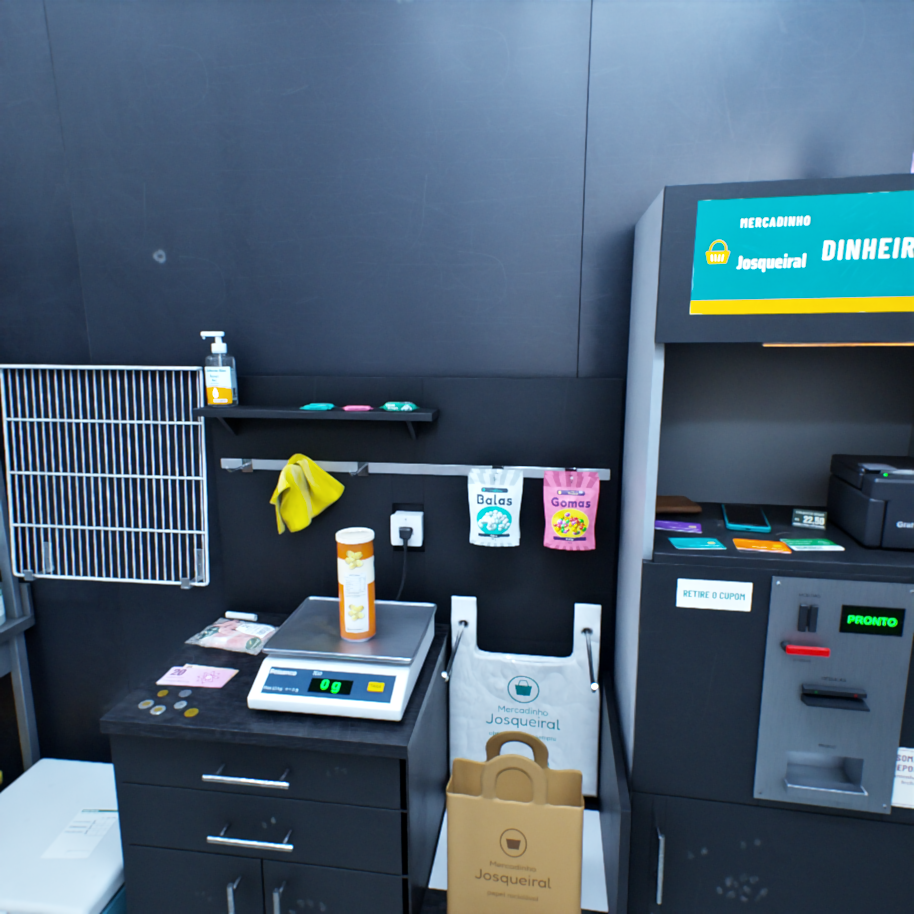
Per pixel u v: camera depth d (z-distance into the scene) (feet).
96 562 5.592
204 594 5.696
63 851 4.852
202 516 5.395
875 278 3.227
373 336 5.010
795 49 4.223
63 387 5.462
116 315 5.301
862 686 3.625
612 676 5.264
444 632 5.182
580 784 4.329
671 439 4.765
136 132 4.979
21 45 4.983
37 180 5.175
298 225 4.929
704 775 3.889
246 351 5.193
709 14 4.256
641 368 3.979
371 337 5.014
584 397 4.795
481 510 4.778
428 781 4.585
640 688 3.843
